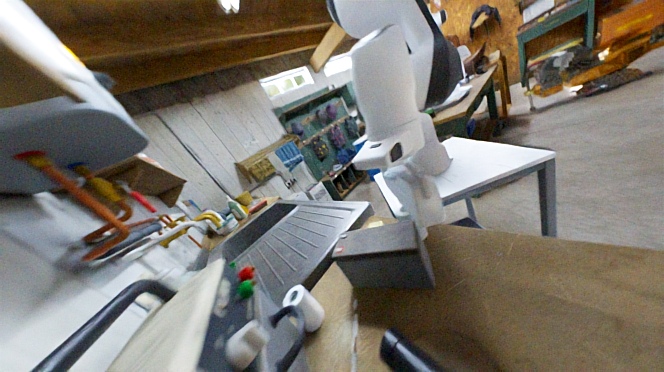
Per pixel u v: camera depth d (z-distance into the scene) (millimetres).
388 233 269
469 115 1311
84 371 245
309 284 399
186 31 1390
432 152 626
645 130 1153
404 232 253
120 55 1188
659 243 716
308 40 2544
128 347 154
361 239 292
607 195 956
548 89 1907
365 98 238
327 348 260
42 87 172
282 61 2700
